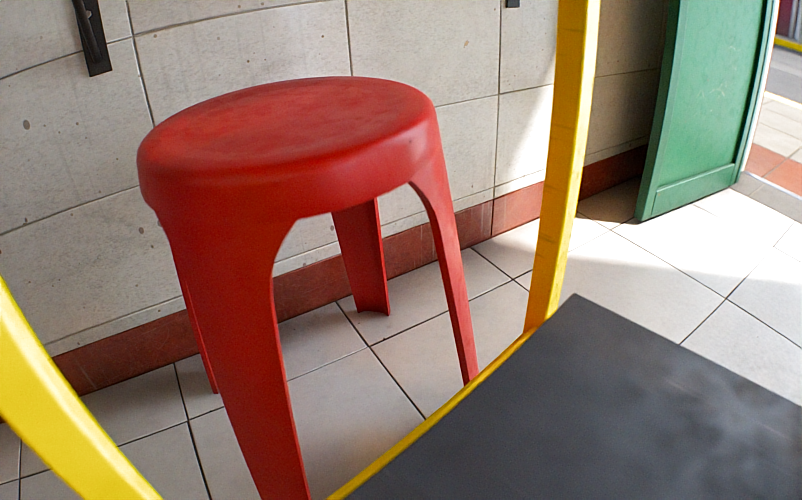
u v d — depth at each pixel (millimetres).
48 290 559
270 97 476
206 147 354
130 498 172
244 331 352
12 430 571
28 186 488
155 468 551
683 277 858
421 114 382
